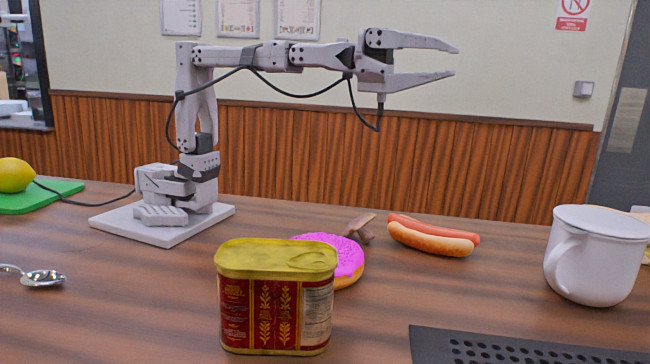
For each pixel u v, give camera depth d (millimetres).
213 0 1915
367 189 2061
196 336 329
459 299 407
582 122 1814
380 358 315
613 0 1652
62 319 338
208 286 406
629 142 1832
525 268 484
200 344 319
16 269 388
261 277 289
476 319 374
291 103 1980
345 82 1932
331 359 311
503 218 1993
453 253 488
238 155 2118
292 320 301
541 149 1867
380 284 429
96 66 2110
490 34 1769
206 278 421
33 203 583
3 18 2246
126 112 2148
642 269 495
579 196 1913
